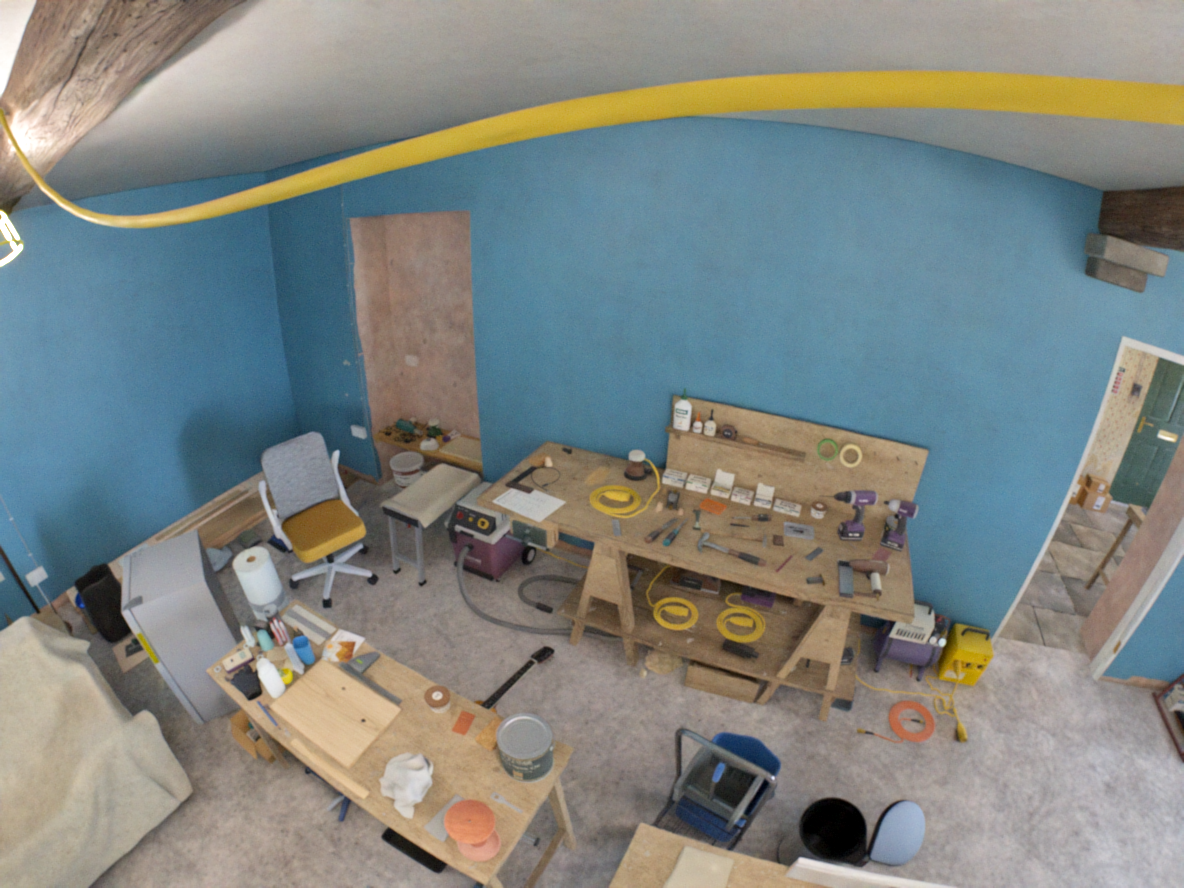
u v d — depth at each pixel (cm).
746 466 266.5
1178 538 173.0
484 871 105.2
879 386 227.2
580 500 259.8
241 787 174.4
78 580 216.1
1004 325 187.5
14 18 33.6
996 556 227.6
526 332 299.5
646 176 234.0
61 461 237.7
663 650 275.7
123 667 215.1
